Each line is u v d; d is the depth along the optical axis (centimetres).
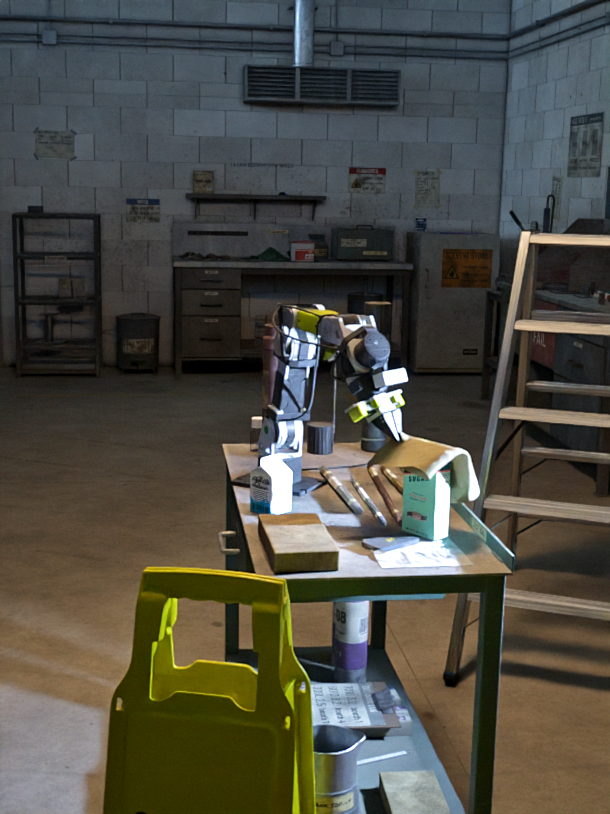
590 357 545.4
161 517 490.0
